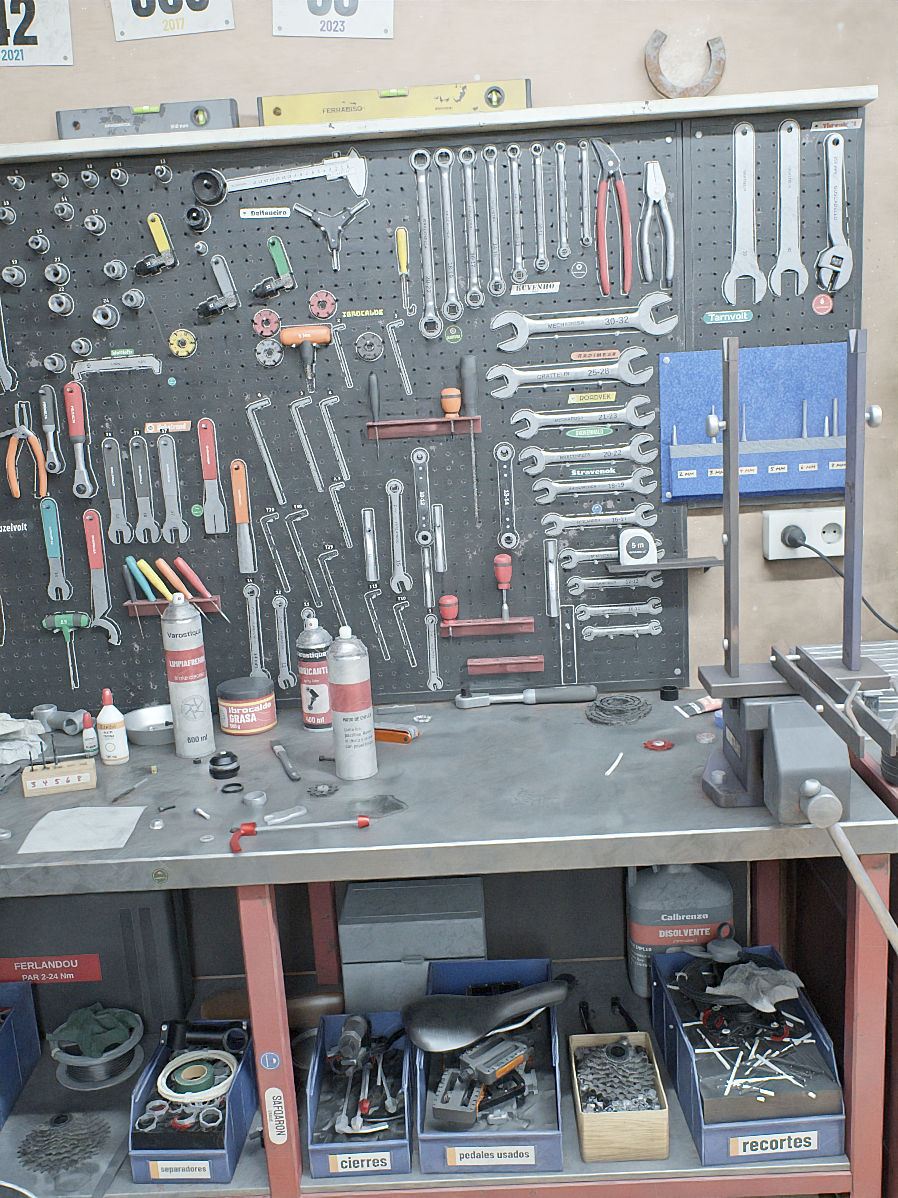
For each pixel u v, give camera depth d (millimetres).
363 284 2019
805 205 1964
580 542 2100
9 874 1587
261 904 1605
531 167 1956
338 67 1942
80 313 2021
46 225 1989
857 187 1956
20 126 1970
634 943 2118
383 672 2161
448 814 1664
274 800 1756
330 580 2123
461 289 2003
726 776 1682
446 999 1853
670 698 2104
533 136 1945
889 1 1907
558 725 2012
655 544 2094
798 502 2096
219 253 1995
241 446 2070
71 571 2142
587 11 1917
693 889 2090
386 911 2107
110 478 2078
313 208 1976
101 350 2035
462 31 1926
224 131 1897
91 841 1644
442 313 2013
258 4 1921
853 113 1930
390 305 2011
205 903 2273
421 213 1955
